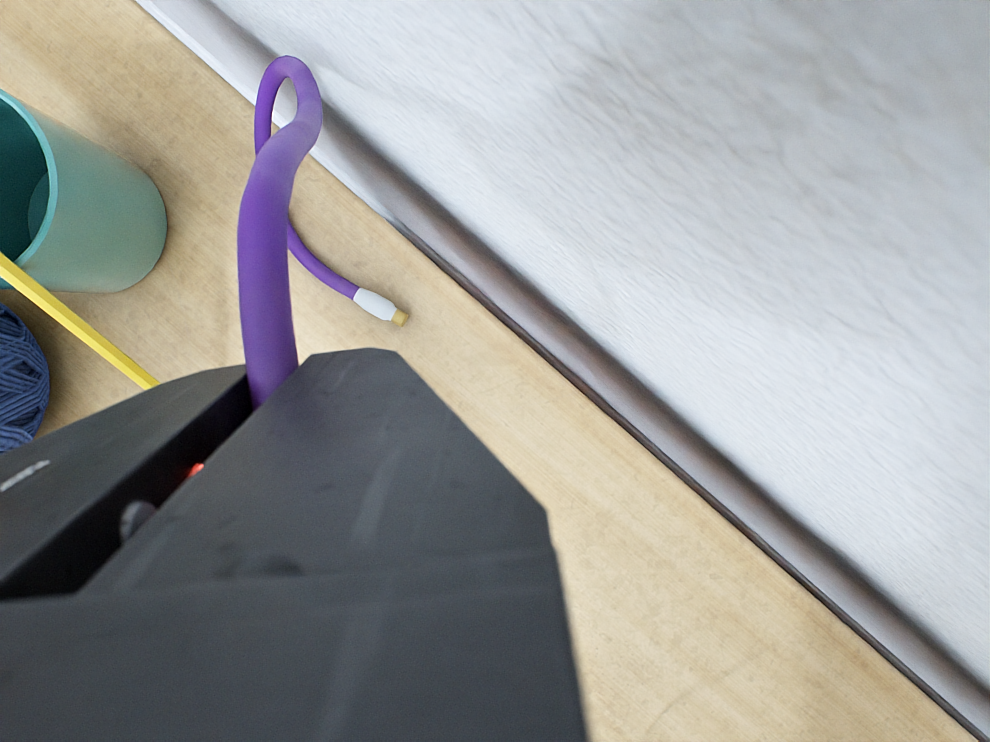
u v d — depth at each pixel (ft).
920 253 0.235
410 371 0.282
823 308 0.339
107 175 0.908
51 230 0.799
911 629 1.452
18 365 0.995
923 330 0.281
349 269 1.086
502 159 0.579
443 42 0.429
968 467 0.377
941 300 0.251
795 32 0.189
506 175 0.621
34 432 1.054
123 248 0.966
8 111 0.873
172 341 1.098
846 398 0.434
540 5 0.289
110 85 1.066
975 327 0.250
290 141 0.426
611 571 1.122
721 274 0.410
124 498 0.210
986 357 0.262
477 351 1.095
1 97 0.780
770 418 0.666
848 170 0.226
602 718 1.143
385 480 0.182
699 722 1.142
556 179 0.505
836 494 0.751
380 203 3.035
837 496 0.757
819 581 2.582
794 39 0.192
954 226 0.209
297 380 0.292
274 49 1.116
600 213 0.495
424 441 0.205
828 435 0.551
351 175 2.831
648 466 1.107
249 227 0.330
